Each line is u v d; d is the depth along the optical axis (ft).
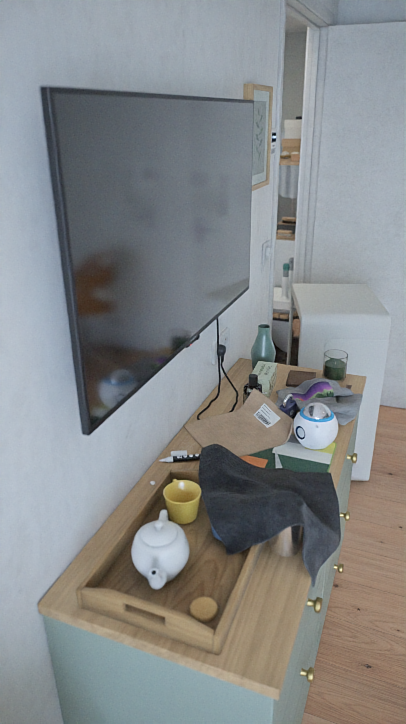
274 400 5.677
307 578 3.492
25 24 2.564
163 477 4.245
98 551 3.729
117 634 3.139
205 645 3.002
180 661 3.018
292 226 13.435
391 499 8.348
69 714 3.758
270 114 6.160
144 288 3.552
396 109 8.867
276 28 6.218
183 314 4.230
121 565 3.571
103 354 3.186
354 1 9.166
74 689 3.603
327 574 5.322
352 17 9.265
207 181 4.296
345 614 6.437
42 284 2.958
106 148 2.906
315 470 4.533
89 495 3.766
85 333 2.975
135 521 3.827
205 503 3.789
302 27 18.948
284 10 6.252
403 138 8.997
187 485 4.047
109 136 2.917
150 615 3.211
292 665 3.529
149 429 4.542
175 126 3.633
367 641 6.104
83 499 3.698
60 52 2.823
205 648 3.012
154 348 3.826
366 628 6.259
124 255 3.248
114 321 3.250
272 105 6.509
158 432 4.727
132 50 3.461
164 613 3.024
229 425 5.184
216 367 5.958
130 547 3.720
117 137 2.991
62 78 2.867
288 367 6.415
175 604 3.281
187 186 3.953
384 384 10.805
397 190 9.337
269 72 6.211
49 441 3.230
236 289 5.409
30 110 2.678
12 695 3.251
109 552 3.522
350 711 5.390
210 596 3.333
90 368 3.075
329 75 8.996
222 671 2.919
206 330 5.490
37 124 2.739
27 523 3.144
